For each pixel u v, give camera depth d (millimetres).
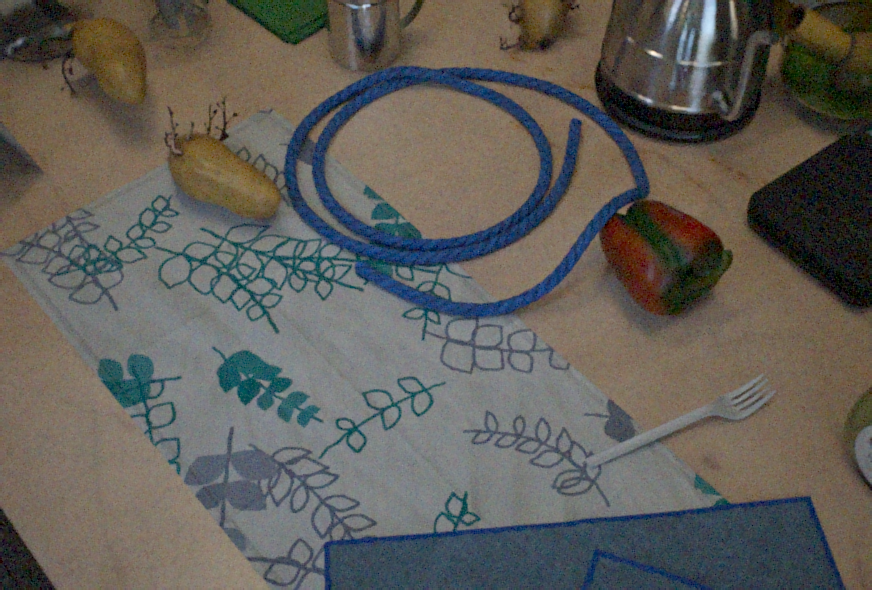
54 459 720
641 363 769
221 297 807
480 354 773
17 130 929
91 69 915
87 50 904
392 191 880
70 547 679
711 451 722
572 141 903
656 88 878
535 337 783
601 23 1024
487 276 822
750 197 838
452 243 831
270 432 732
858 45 897
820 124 932
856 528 686
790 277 820
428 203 872
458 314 791
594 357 773
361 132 926
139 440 729
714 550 673
